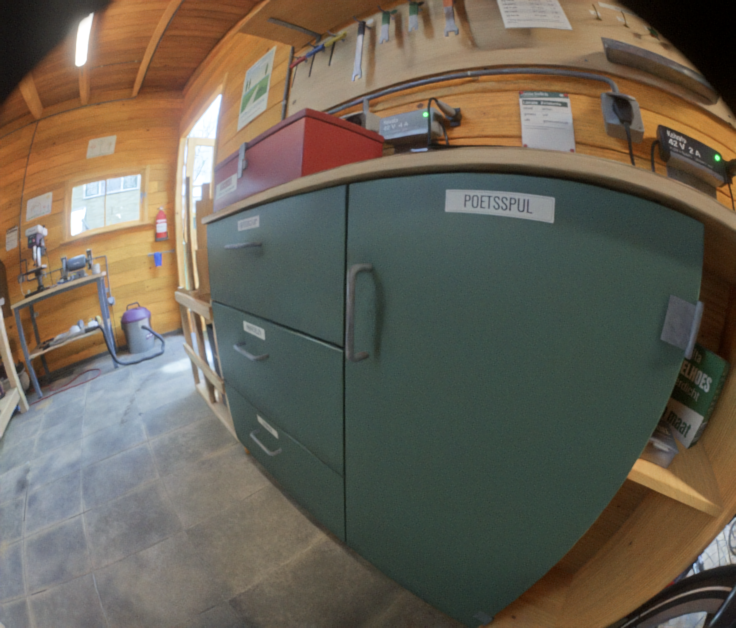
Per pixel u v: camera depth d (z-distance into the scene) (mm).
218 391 1436
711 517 111
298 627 488
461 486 344
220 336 809
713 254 114
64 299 1461
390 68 412
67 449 855
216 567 608
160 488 830
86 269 1562
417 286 304
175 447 1049
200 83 1137
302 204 386
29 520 420
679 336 127
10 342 1039
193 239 2122
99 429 1052
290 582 609
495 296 247
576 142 281
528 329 234
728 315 161
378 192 293
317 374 490
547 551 268
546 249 197
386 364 372
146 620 378
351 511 571
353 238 342
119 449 962
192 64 982
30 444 769
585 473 221
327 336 439
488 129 379
